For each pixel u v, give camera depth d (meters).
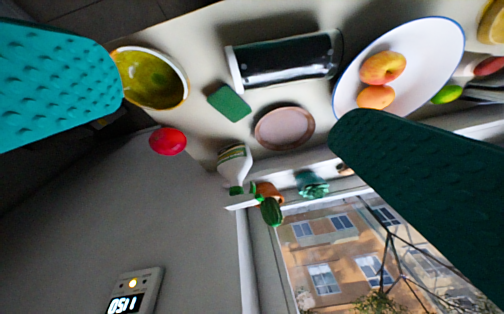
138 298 0.296
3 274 0.463
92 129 0.840
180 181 0.601
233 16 0.279
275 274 0.368
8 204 0.787
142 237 0.438
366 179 0.052
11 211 0.771
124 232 0.470
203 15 0.274
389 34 0.282
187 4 0.799
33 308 0.359
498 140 0.474
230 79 0.358
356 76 0.380
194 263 0.345
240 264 0.323
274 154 0.567
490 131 0.436
